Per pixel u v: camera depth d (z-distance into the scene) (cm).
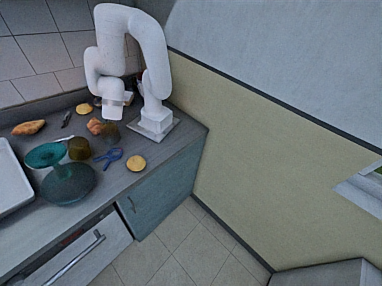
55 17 67.4
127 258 119.5
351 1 38.0
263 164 78.3
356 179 62.7
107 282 110.0
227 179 103.9
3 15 57.9
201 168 119.0
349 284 63.2
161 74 55.8
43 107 80.1
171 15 72.9
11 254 45.9
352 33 40.2
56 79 78.8
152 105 75.3
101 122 81.0
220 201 123.4
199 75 78.6
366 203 59.5
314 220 73.8
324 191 64.0
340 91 46.6
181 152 81.5
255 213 101.1
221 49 64.7
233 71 65.8
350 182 64.6
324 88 48.7
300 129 58.8
